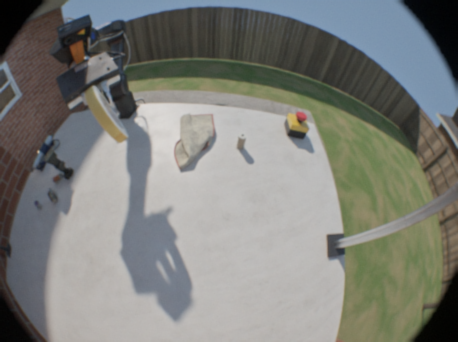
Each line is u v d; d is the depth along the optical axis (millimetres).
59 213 273
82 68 155
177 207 327
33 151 1064
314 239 299
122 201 322
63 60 119
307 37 2543
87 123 483
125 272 237
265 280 253
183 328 189
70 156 384
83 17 70
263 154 420
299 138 468
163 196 338
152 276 243
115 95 401
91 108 140
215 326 197
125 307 193
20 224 197
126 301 202
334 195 363
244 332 190
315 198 356
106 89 194
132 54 3469
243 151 421
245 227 313
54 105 1289
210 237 298
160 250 274
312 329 178
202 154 407
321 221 323
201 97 2164
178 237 293
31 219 229
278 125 497
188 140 392
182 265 263
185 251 279
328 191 369
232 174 380
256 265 271
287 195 357
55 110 1350
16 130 623
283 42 2912
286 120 477
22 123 714
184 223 310
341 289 225
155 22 2562
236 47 3340
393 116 3309
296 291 237
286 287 243
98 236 268
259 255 282
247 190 359
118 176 357
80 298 170
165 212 319
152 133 444
